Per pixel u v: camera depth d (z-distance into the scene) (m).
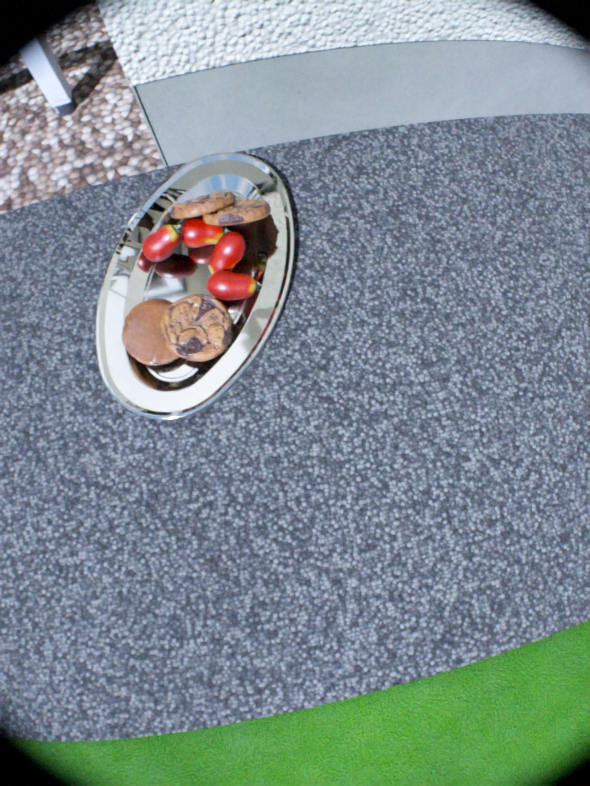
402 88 0.593
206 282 0.597
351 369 0.572
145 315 0.561
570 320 0.592
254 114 0.589
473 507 0.533
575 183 0.648
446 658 0.493
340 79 0.558
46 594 0.503
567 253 0.617
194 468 0.541
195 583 0.510
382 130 0.662
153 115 0.545
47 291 0.595
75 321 0.584
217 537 0.523
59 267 0.603
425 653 0.494
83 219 0.622
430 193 0.635
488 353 0.579
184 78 0.501
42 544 0.517
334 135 0.658
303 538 0.524
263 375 0.569
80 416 0.554
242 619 0.502
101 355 0.548
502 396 0.566
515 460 0.547
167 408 0.538
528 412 0.561
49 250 0.610
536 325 0.589
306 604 0.507
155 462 0.542
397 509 0.532
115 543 0.519
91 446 0.546
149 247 0.561
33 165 0.654
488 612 0.505
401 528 0.527
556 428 0.557
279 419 0.556
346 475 0.541
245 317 0.574
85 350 0.575
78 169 0.650
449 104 0.640
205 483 0.537
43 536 0.519
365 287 0.599
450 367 0.574
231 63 0.493
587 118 0.685
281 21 0.449
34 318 0.585
